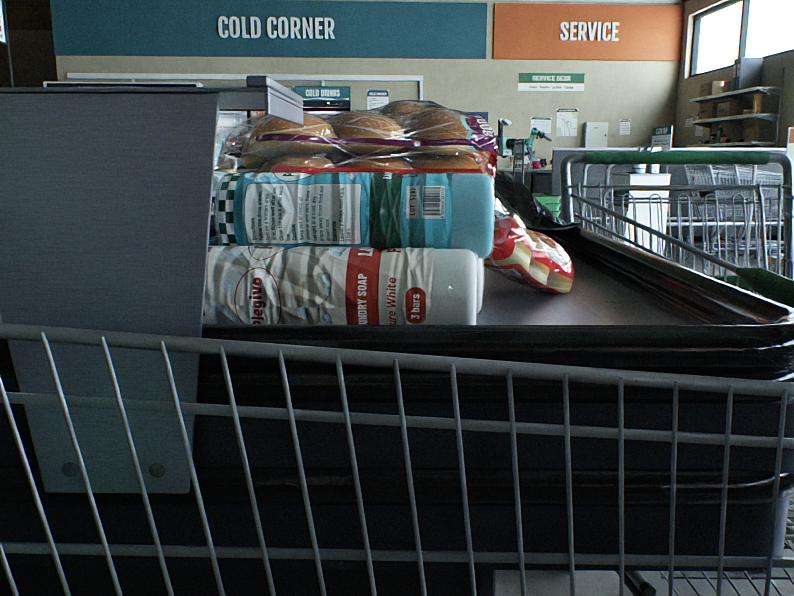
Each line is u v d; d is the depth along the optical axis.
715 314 0.652
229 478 0.501
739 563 0.456
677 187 1.695
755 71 8.094
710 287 0.666
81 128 0.444
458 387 0.486
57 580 0.585
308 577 0.598
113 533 0.523
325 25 9.774
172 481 0.491
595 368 0.436
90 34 9.631
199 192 0.451
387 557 0.446
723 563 0.456
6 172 0.450
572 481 0.499
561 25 9.967
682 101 10.141
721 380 0.437
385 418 0.433
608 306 0.797
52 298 0.466
